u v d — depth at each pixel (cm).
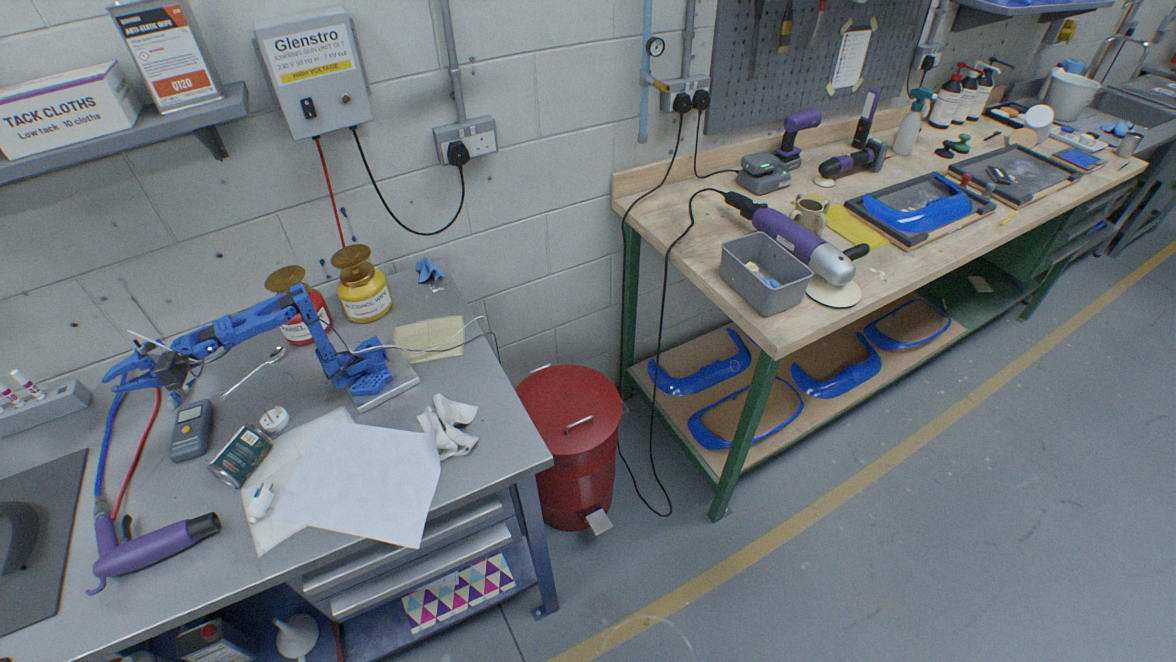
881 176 166.8
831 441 198.1
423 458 92.1
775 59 150.1
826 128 178.8
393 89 108.4
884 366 198.2
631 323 186.1
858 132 178.9
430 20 102.9
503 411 99.6
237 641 120.9
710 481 169.3
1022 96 232.4
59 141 73.4
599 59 127.0
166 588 73.9
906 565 161.1
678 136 147.3
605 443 145.0
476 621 153.7
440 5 100.5
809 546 168.2
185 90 80.7
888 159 176.5
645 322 203.7
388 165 118.8
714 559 166.7
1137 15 250.8
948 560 161.2
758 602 155.8
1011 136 186.4
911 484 182.7
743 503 181.0
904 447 194.4
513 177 137.4
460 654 146.6
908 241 132.9
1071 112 209.8
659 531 174.7
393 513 84.3
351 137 110.4
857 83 173.2
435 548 99.3
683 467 192.5
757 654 144.7
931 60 177.8
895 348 201.0
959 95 188.5
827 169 156.7
